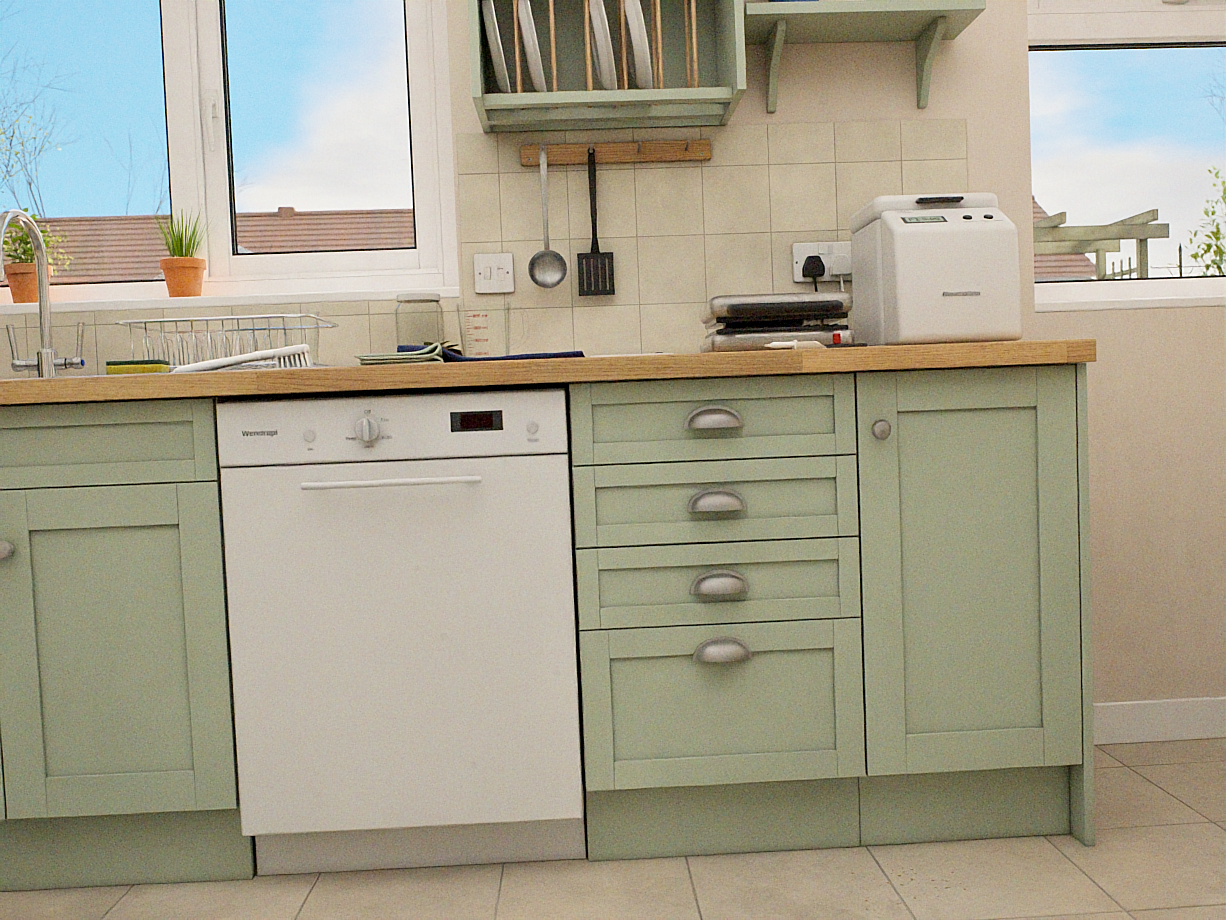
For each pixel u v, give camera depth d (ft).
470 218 8.204
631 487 6.478
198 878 6.655
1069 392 6.526
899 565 6.534
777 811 6.774
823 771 6.574
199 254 8.743
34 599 6.370
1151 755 8.257
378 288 8.809
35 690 6.371
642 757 6.553
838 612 6.533
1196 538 8.556
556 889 6.375
